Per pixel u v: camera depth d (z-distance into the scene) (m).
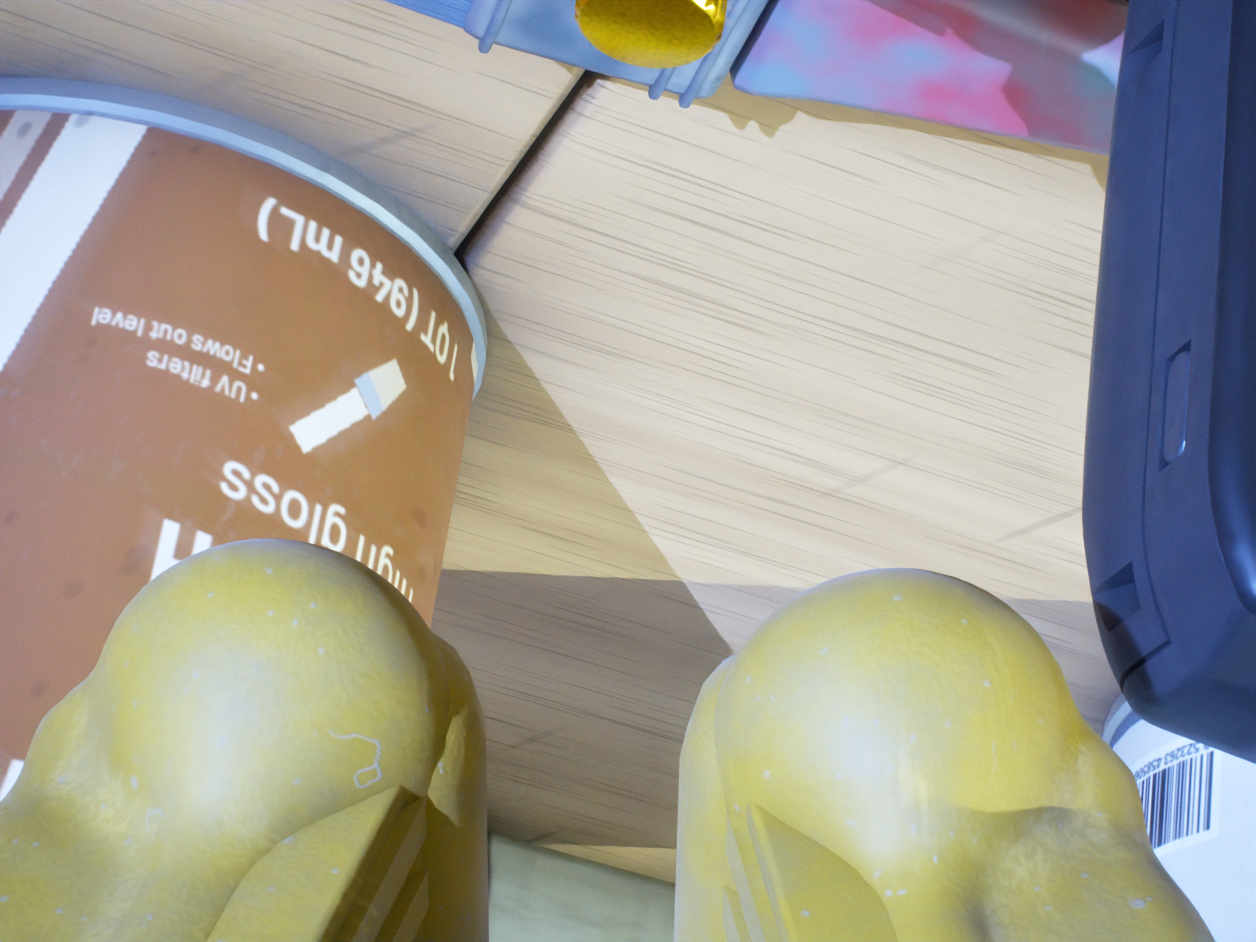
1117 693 0.564
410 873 0.164
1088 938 0.154
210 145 0.441
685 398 0.495
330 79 0.433
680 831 0.168
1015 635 0.160
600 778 0.627
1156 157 0.294
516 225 0.459
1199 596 0.266
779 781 0.158
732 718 0.161
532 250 0.464
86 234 0.430
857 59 0.392
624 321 0.477
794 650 0.159
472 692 0.166
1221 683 0.268
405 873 0.161
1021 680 0.159
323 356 0.439
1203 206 0.282
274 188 0.443
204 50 0.431
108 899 0.155
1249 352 0.269
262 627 0.158
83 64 0.438
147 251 0.431
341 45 0.426
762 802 0.159
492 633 0.576
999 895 0.156
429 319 0.460
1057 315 0.460
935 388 0.482
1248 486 0.263
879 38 0.388
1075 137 0.401
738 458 0.509
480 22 0.394
